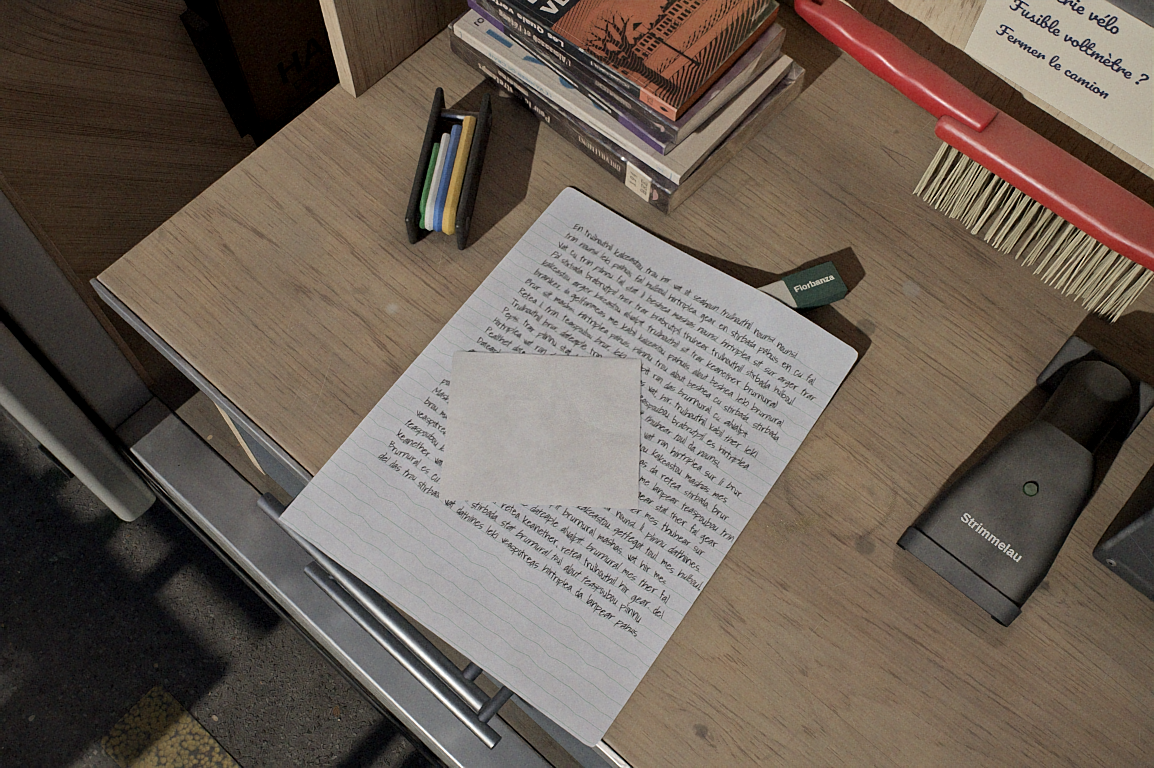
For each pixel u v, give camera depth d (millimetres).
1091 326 706
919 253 728
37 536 1575
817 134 767
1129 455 669
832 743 596
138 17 964
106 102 983
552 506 649
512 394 678
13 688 1486
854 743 596
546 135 763
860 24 713
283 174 747
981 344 700
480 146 728
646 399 679
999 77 732
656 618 622
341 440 666
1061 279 711
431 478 656
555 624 621
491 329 697
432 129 729
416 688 942
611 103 716
